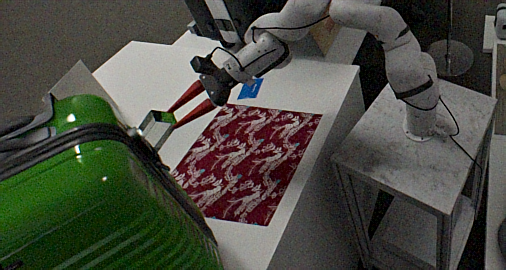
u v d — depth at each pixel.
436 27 3.081
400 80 0.893
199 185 0.999
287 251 0.960
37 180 0.472
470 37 2.991
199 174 1.023
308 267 1.110
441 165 1.107
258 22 0.981
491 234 1.655
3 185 0.460
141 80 1.283
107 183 0.492
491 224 1.688
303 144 1.103
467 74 2.662
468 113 1.261
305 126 1.152
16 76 2.515
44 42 2.791
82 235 0.487
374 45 1.849
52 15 3.045
